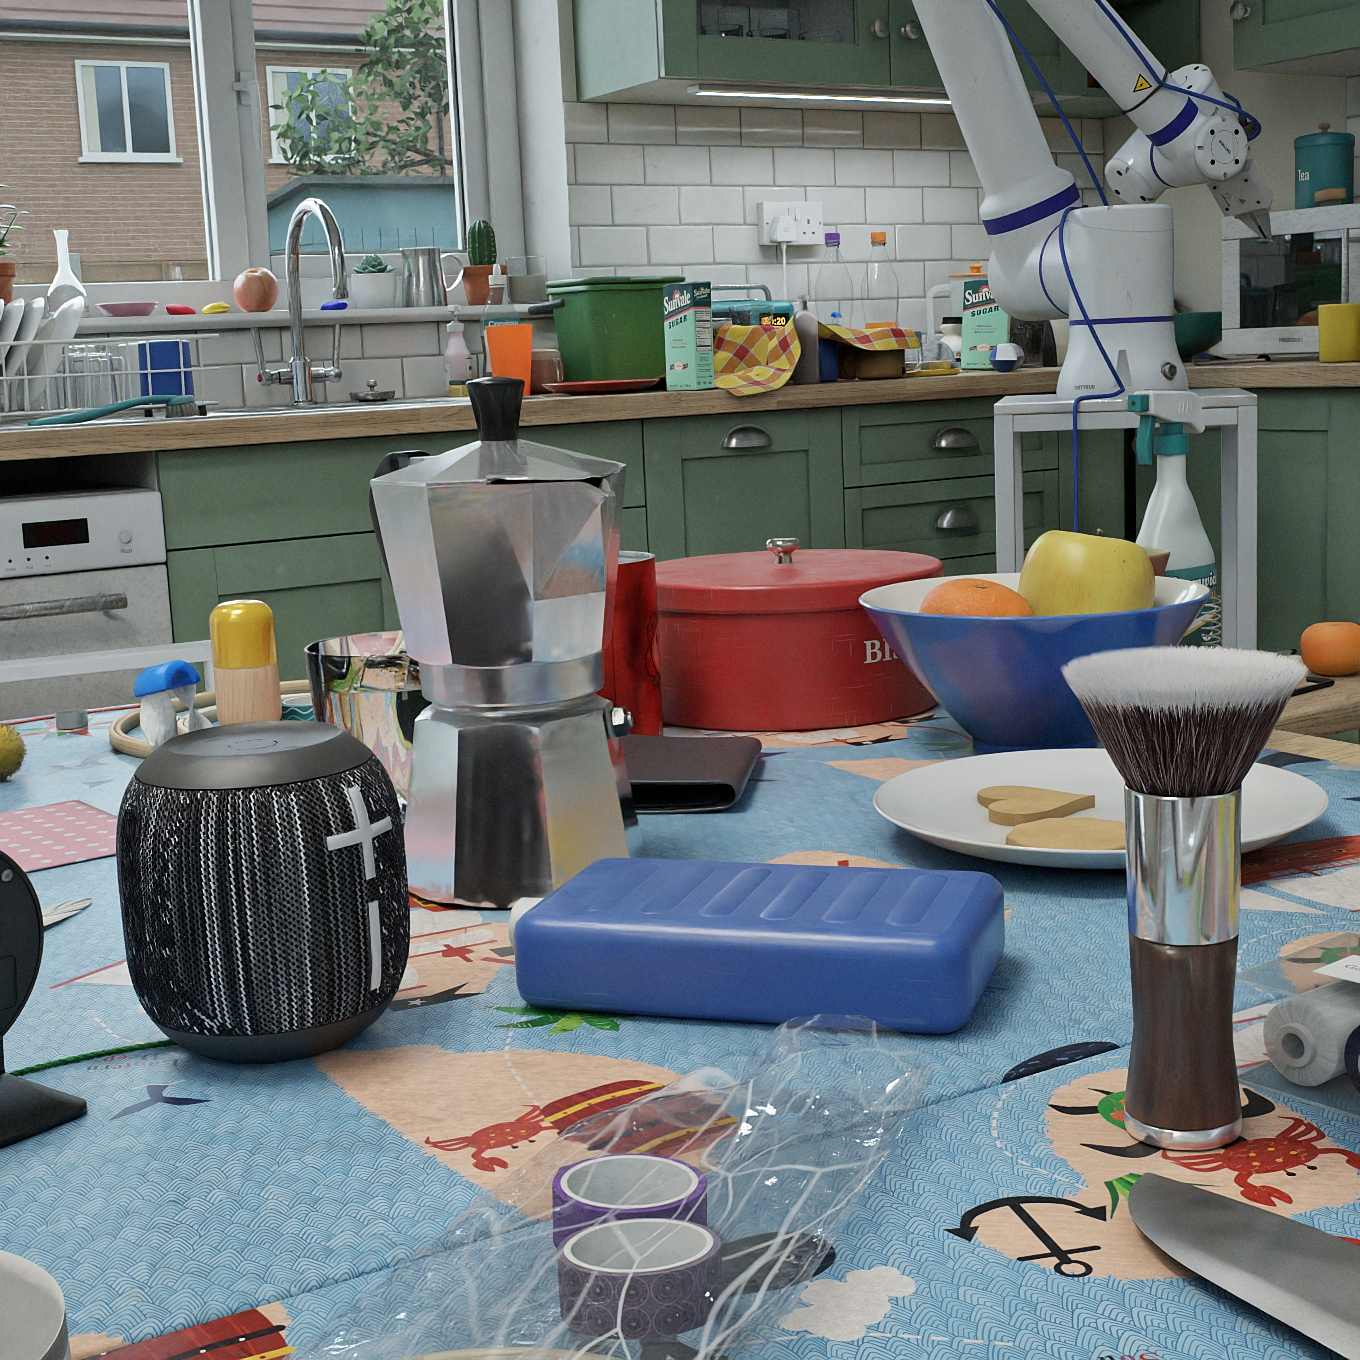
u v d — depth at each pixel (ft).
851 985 2.089
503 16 12.381
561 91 12.014
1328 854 2.730
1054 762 3.153
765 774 3.406
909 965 2.065
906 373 11.554
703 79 11.393
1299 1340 1.425
